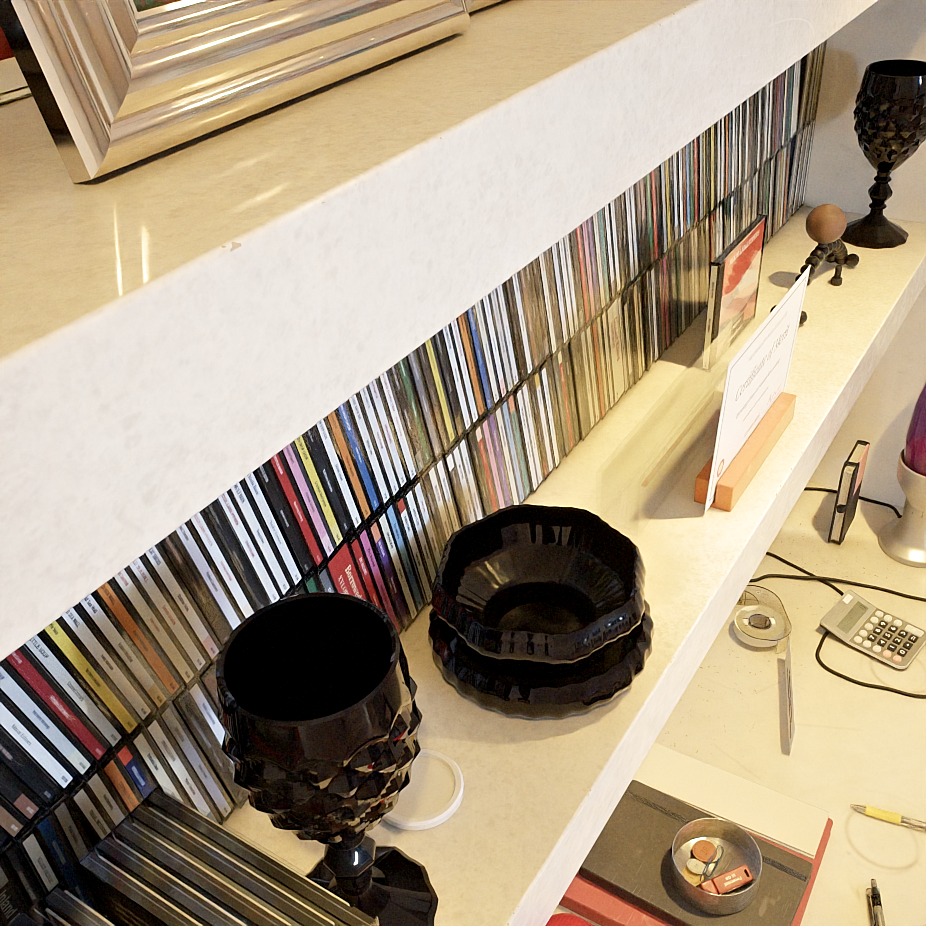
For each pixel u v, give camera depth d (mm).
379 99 343
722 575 800
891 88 1184
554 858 610
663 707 741
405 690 461
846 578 1463
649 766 1179
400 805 634
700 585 792
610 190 418
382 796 466
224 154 302
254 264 252
